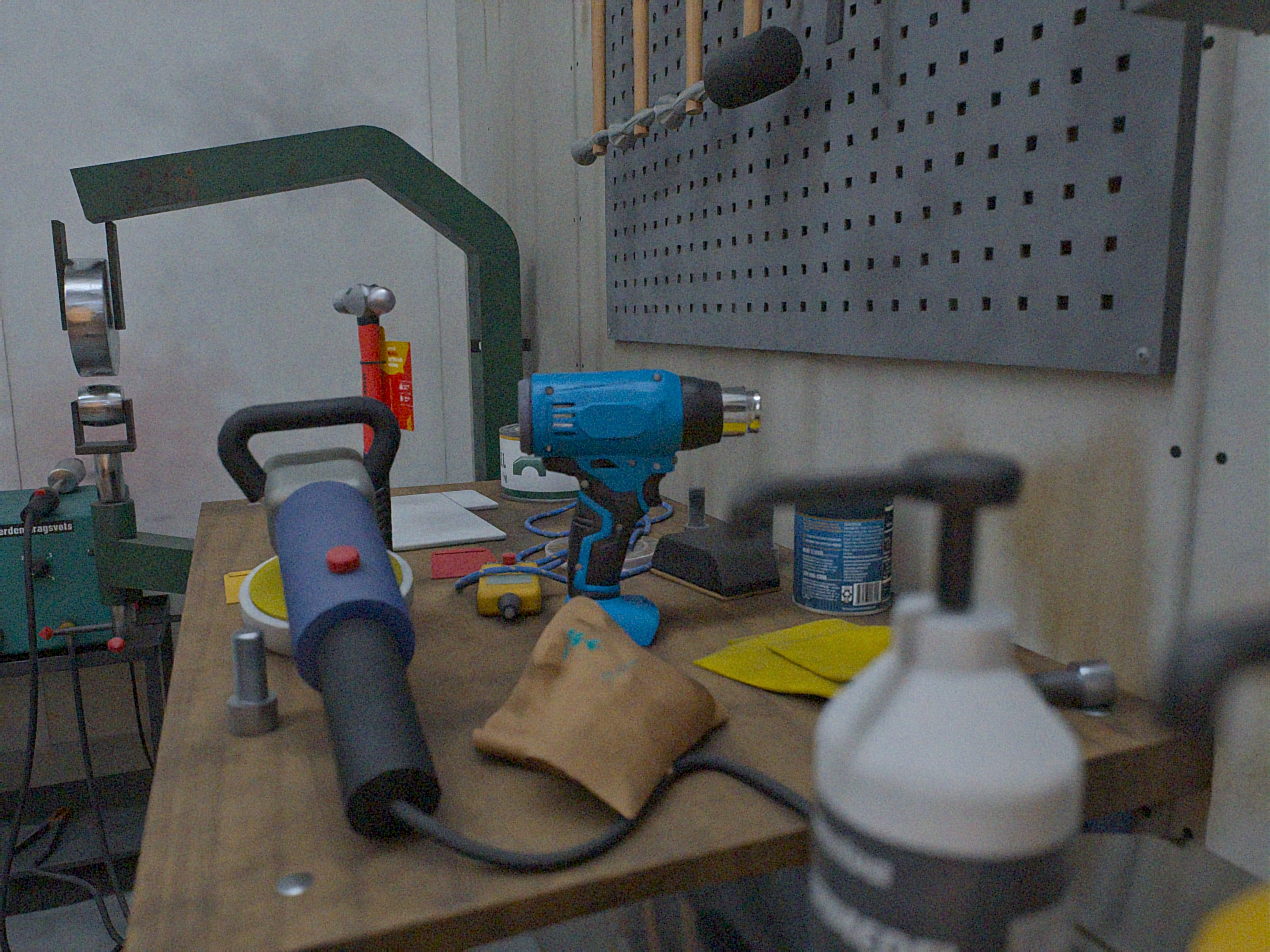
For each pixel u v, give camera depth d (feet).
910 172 2.715
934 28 2.584
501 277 6.123
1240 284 1.905
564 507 4.182
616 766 1.657
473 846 1.508
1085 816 1.902
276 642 2.432
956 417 2.688
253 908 1.430
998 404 2.536
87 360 5.262
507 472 4.523
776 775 1.824
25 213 6.964
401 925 1.395
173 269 7.374
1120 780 1.925
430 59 7.854
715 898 1.298
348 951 1.369
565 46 5.462
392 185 5.795
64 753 7.590
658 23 4.180
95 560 5.621
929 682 0.759
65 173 7.021
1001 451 2.537
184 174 5.372
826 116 3.072
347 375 7.968
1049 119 2.248
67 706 7.537
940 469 0.740
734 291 3.715
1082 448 2.292
